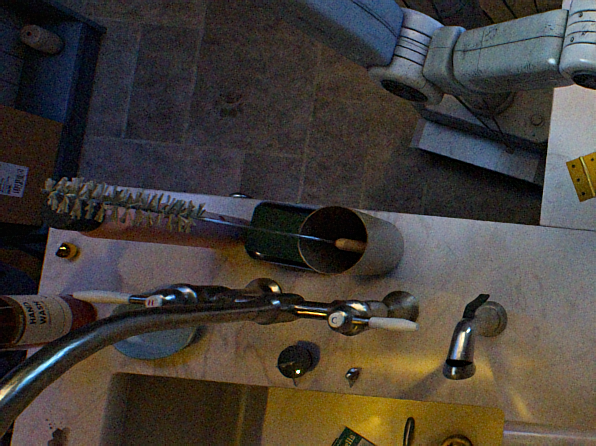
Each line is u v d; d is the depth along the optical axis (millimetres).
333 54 1619
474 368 502
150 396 708
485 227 652
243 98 1606
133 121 1598
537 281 647
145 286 644
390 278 647
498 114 1359
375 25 487
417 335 641
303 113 1603
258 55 1617
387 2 495
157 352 627
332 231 596
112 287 644
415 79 536
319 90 1609
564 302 645
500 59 463
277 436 869
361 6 470
